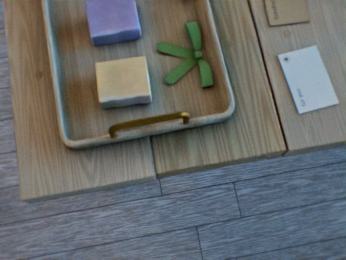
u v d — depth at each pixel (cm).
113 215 125.0
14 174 128.2
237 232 123.8
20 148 54.2
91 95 55.5
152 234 123.5
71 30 58.0
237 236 123.4
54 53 55.7
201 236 123.4
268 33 58.7
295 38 58.5
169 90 55.7
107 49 57.3
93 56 57.0
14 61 57.4
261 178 128.1
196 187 127.3
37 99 56.0
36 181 53.0
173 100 55.3
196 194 126.7
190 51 57.0
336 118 55.4
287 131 54.9
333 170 128.8
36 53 57.8
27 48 58.0
